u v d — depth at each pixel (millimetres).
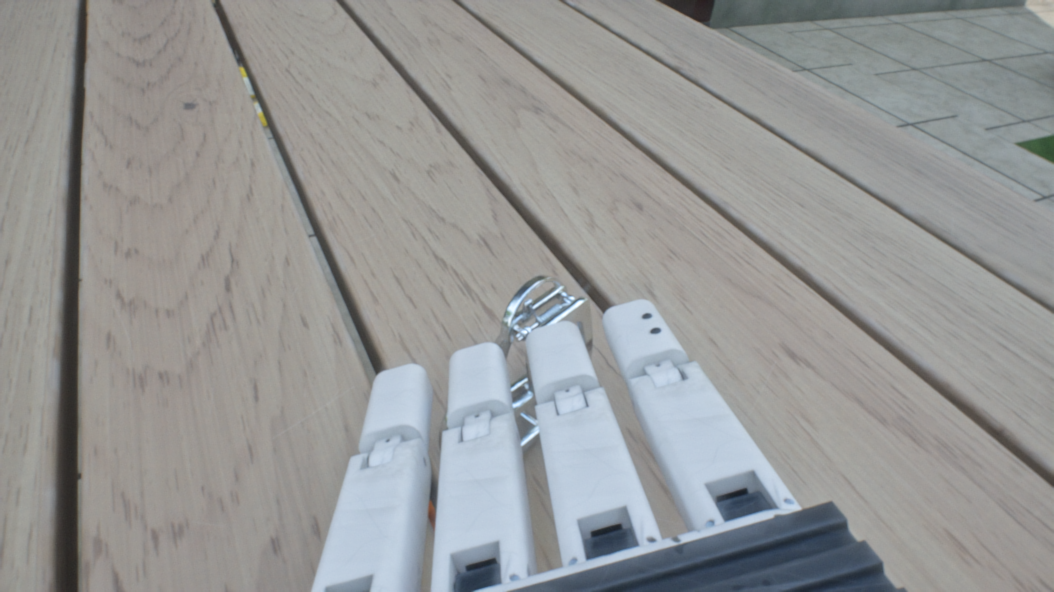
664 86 427
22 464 179
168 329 223
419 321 236
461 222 287
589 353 201
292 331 227
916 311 264
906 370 237
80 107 373
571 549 95
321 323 232
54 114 335
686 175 338
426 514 127
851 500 192
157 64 393
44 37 413
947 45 3092
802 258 287
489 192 308
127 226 266
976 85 2684
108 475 178
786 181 340
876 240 303
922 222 323
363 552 106
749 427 210
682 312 252
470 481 116
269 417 198
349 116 358
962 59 2944
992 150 2189
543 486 188
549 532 177
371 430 143
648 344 145
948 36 3210
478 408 142
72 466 196
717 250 286
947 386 234
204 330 224
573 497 105
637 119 384
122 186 288
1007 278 292
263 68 399
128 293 235
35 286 234
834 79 2585
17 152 304
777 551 73
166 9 469
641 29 514
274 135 363
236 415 198
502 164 330
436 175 316
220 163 310
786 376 230
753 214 312
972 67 2866
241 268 251
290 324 230
